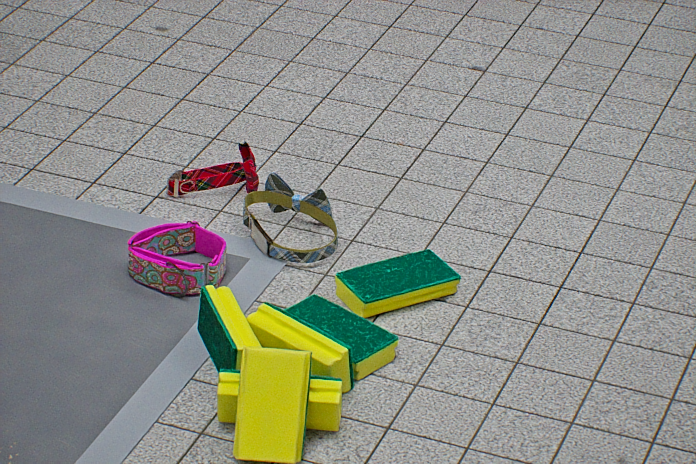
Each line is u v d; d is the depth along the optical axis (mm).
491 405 2498
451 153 3064
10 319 2621
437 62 3340
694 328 2665
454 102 3213
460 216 2899
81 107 3152
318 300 2624
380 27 3449
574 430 2458
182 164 3004
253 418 2350
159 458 2380
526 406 2497
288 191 2846
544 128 3146
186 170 2989
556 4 3559
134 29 3407
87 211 2868
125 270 2735
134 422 2434
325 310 2604
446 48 3386
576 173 3023
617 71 3332
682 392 2535
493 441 2432
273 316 2522
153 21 3438
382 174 3001
